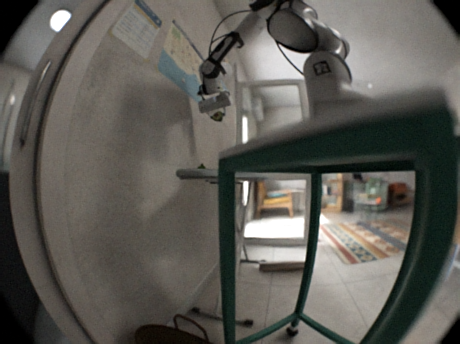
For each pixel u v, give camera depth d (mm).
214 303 789
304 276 498
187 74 764
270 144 197
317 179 490
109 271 324
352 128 98
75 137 256
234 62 1793
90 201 307
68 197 240
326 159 122
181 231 753
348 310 547
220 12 1142
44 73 119
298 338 456
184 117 782
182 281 706
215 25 1081
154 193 579
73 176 257
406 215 1935
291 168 429
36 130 163
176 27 572
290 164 165
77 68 199
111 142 378
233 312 335
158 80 550
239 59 2083
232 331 331
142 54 424
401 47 819
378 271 805
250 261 1380
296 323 481
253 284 1007
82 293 200
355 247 1351
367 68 1659
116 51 310
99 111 319
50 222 174
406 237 1143
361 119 89
